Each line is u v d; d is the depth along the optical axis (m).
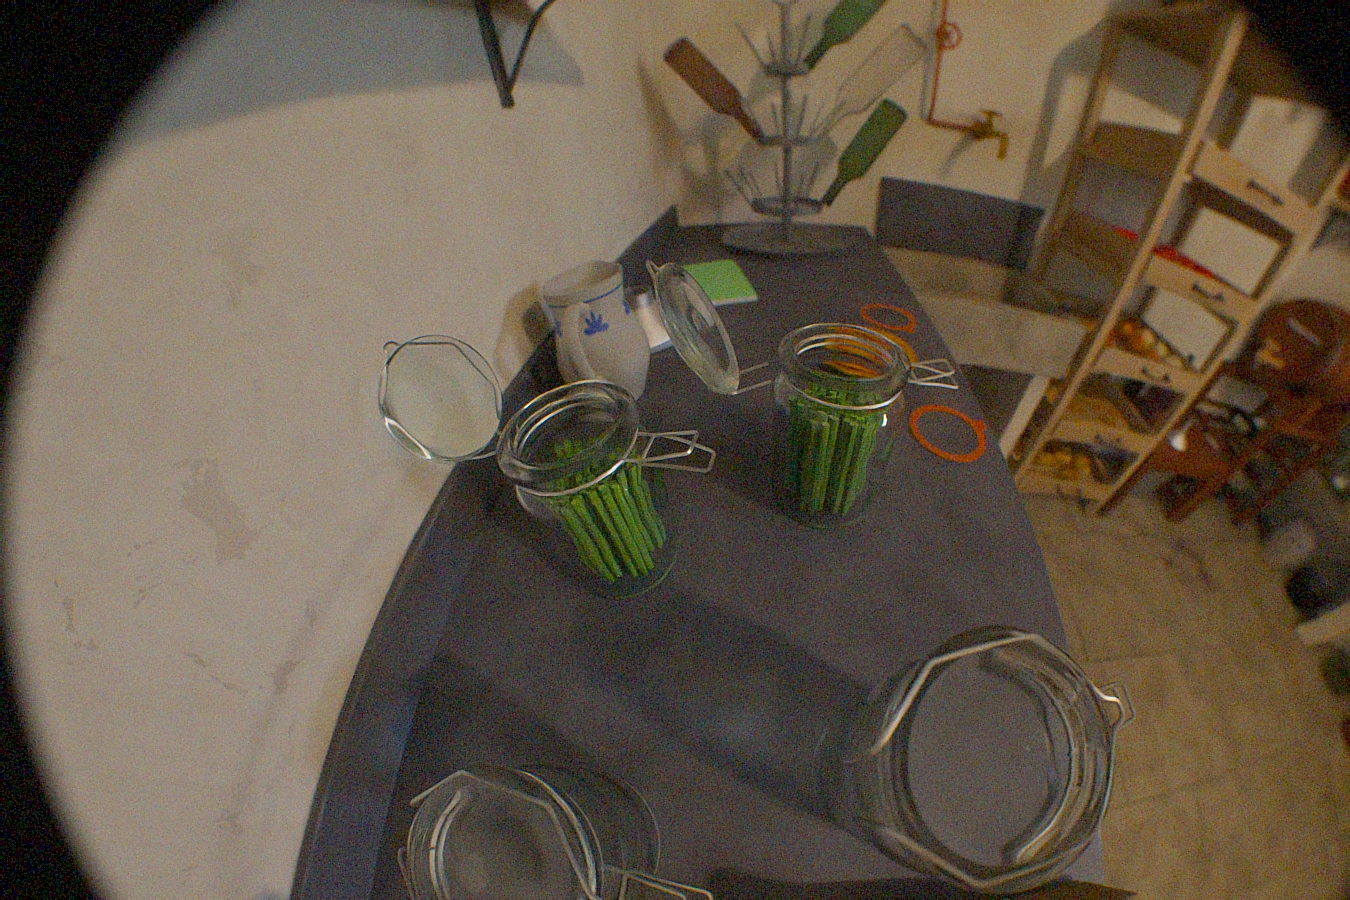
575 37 0.344
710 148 0.833
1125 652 0.977
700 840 0.218
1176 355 0.779
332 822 0.164
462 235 0.295
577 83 0.394
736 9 0.513
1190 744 0.741
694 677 0.287
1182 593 1.053
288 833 0.137
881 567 0.329
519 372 0.433
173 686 0.092
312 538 0.195
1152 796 0.696
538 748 0.257
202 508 0.117
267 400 0.152
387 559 0.267
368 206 0.185
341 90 0.121
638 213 0.750
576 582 0.340
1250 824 0.516
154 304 0.072
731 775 0.243
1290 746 0.591
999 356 0.851
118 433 0.068
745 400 0.468
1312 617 0.817
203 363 0.106
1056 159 0.655
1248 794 0.572
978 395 1.272
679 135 0.803
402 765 0.241
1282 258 0.359
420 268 0.257
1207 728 0.750
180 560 0.104
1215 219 0.564
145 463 0.083
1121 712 0.100
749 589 0.326
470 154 0.266
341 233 0.172
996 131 0.590
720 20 0.538
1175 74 0.331
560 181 0.436
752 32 0.560
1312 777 0.488
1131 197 0.648
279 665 0.162
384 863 0.191
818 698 0.271
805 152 0.819
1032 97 0.545
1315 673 0.684
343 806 0.177
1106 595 1.110
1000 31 0.438
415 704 0.270
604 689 0.284
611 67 0.470
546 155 0.386
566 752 0.255
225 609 0.129
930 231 0.934
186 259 0.081
